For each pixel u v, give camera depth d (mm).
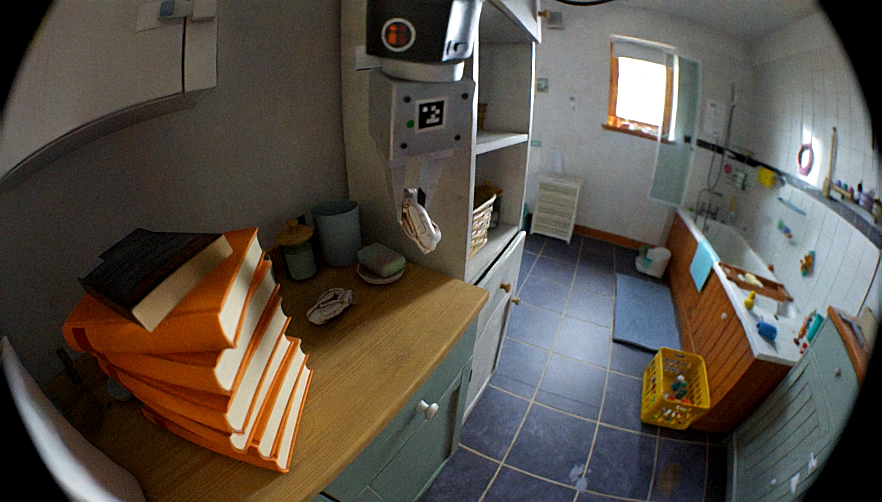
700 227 1744
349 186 613
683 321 1292
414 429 378
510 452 842
